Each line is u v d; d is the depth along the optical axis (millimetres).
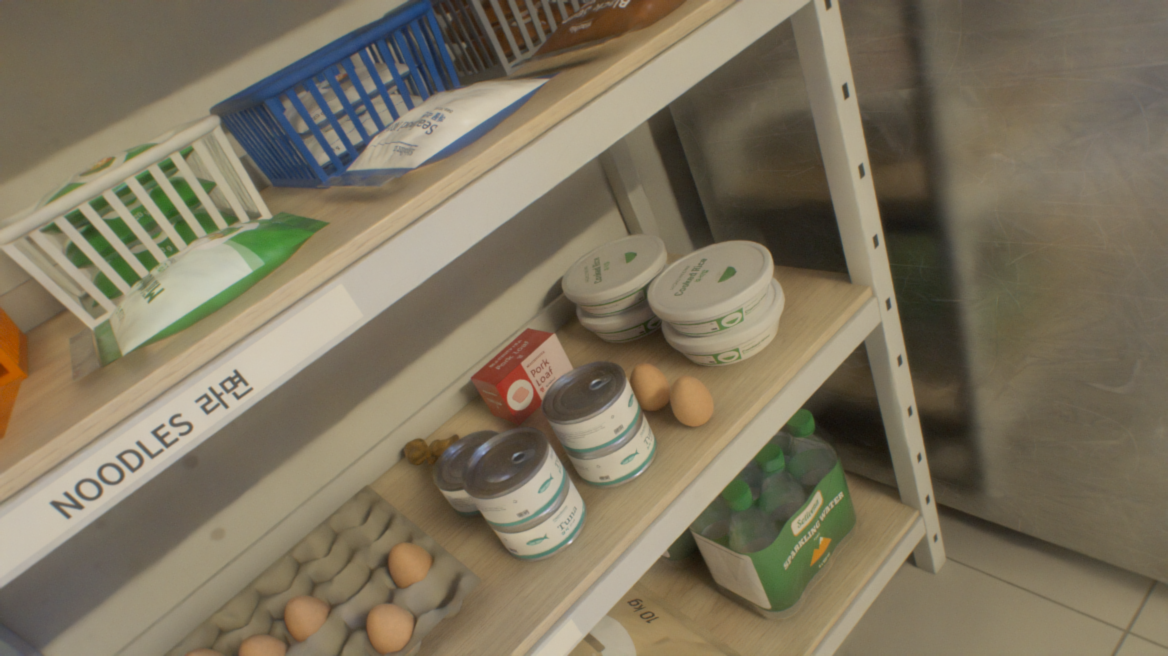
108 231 498
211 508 780
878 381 855
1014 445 893
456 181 457
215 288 415
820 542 903
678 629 904
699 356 758
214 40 682
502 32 692
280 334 409
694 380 680
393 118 600
